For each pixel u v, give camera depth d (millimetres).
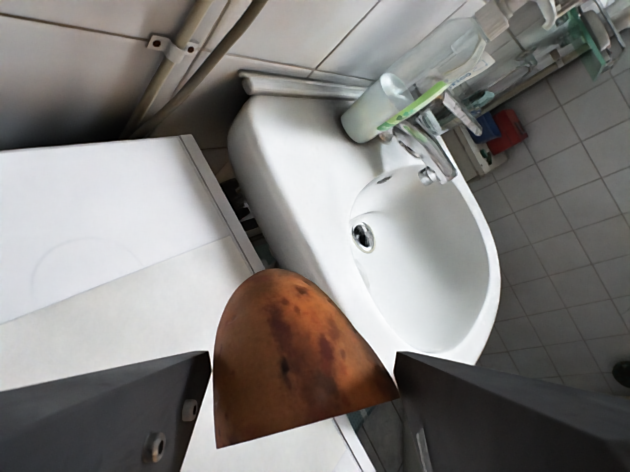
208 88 312
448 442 80
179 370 96
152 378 79
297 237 296
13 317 179
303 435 266
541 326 1492
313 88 388
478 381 71
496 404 60
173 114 323
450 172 443
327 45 341
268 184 300
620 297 1297
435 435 88
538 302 1473
